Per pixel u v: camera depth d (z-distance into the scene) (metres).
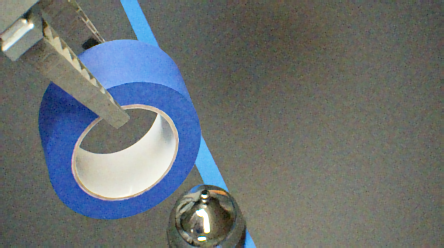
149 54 0.608
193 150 0.637
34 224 0.907
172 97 0.599
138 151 0.666
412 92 1.029
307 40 1.092
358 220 0.905
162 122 0.653
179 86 0.607
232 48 1.084
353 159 0.961
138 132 0.992
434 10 1.129
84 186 0.620
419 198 0.923
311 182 0.940
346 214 0.910
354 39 1.092
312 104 1.018
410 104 1.015
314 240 0.889
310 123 0.998
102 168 0.655
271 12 1.129
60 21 0.589
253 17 1.123
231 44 1.089
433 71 1.052
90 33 0.602
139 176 0.652
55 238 0.895
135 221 0.909
